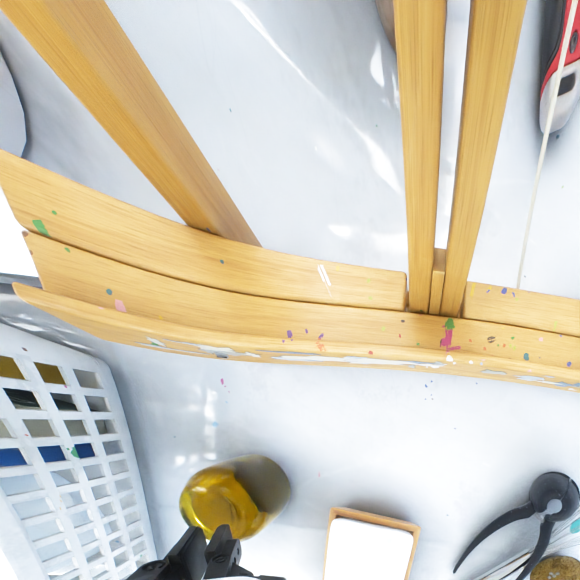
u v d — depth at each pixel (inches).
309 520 13.01
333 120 8.18
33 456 8.31
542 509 11.70
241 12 7.72
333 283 7.10
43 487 8.58
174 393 10.41
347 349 7.03
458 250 5.36
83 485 9.41
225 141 8.24
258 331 7.04
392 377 10.93
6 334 7.99
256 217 8.71
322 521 13.11
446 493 13.09
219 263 6.80
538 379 8.06
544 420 12.09
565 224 9.36
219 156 8.31
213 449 11.34
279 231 8.83
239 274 6.86
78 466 9.23
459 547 14.24
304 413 11.14
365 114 8.18
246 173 8.41
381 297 7.27
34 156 8.07
